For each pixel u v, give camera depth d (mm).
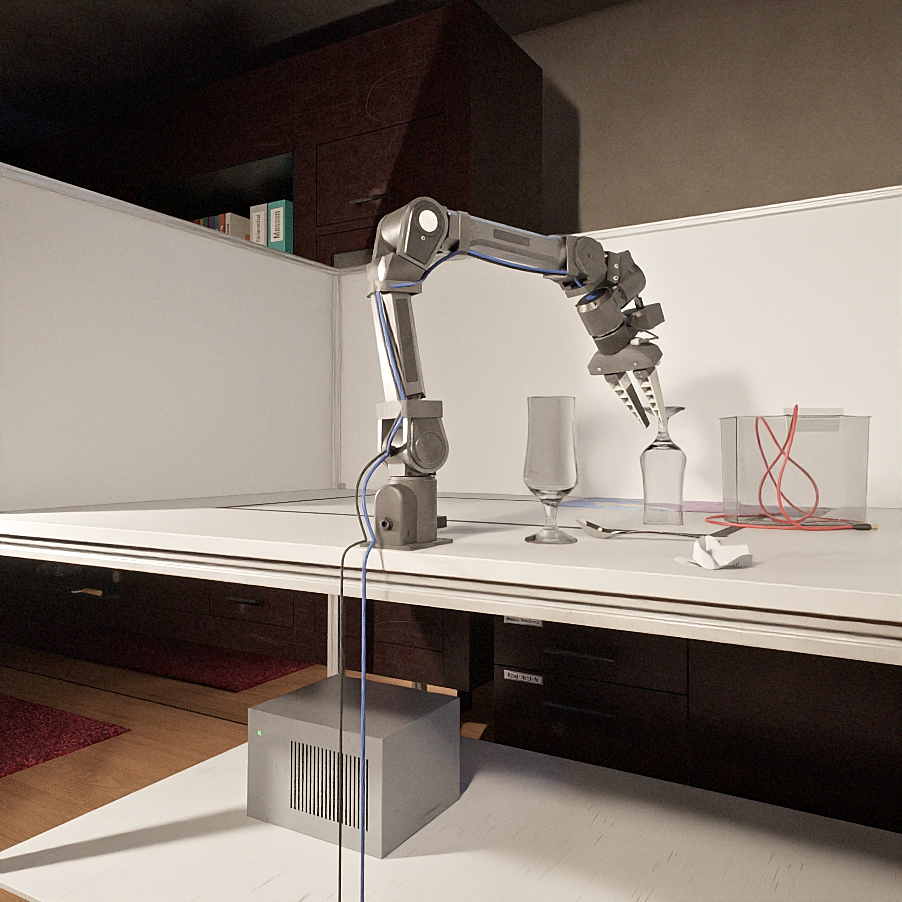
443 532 1158
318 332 2343
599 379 1985
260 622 2699
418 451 976
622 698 2057
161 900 1360
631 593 796
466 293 2183
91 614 3167
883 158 2990
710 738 1942
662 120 3419
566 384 2030
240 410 2073
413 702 1702
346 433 2392
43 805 2236
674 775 1986
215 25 3714
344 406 2397
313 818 1571
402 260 972
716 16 3309
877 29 3007
